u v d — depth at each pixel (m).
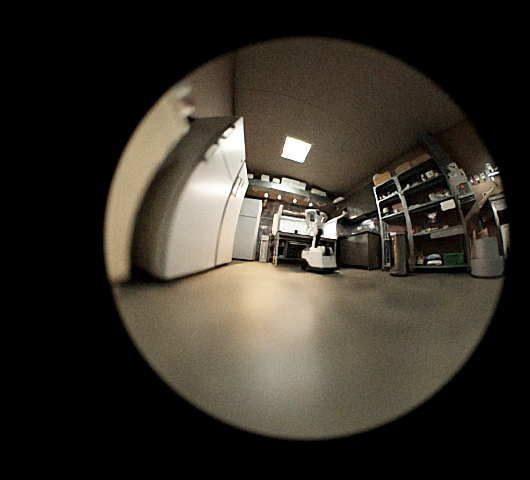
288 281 0.993
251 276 0.984
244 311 0.341
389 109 0.573
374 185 2.103
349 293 0.675
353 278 1.197
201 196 0.515
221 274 0.799
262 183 2.557
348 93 0.559
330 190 3.602
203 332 0.138
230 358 0.103
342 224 3.615
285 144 1.747
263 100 0.705
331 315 0.390
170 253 0.272
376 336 0.204
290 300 0.548
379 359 0.112
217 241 0.974
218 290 0.459
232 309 0.326
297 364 0.135
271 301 0.500
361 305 0.461
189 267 0.446
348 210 2.973
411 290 0.500
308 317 0.375
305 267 1.756
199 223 0.559
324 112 1.000
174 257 0.304
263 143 1.689
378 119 0.858
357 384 0.063
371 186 2.145
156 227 0.212
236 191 1.178
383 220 1.914
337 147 1.785
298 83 0.473
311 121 1.214
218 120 0.397
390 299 0.460
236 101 0.570
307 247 2.846
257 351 0.156
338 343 0.210
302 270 1.837
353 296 0.609
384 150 1.497
